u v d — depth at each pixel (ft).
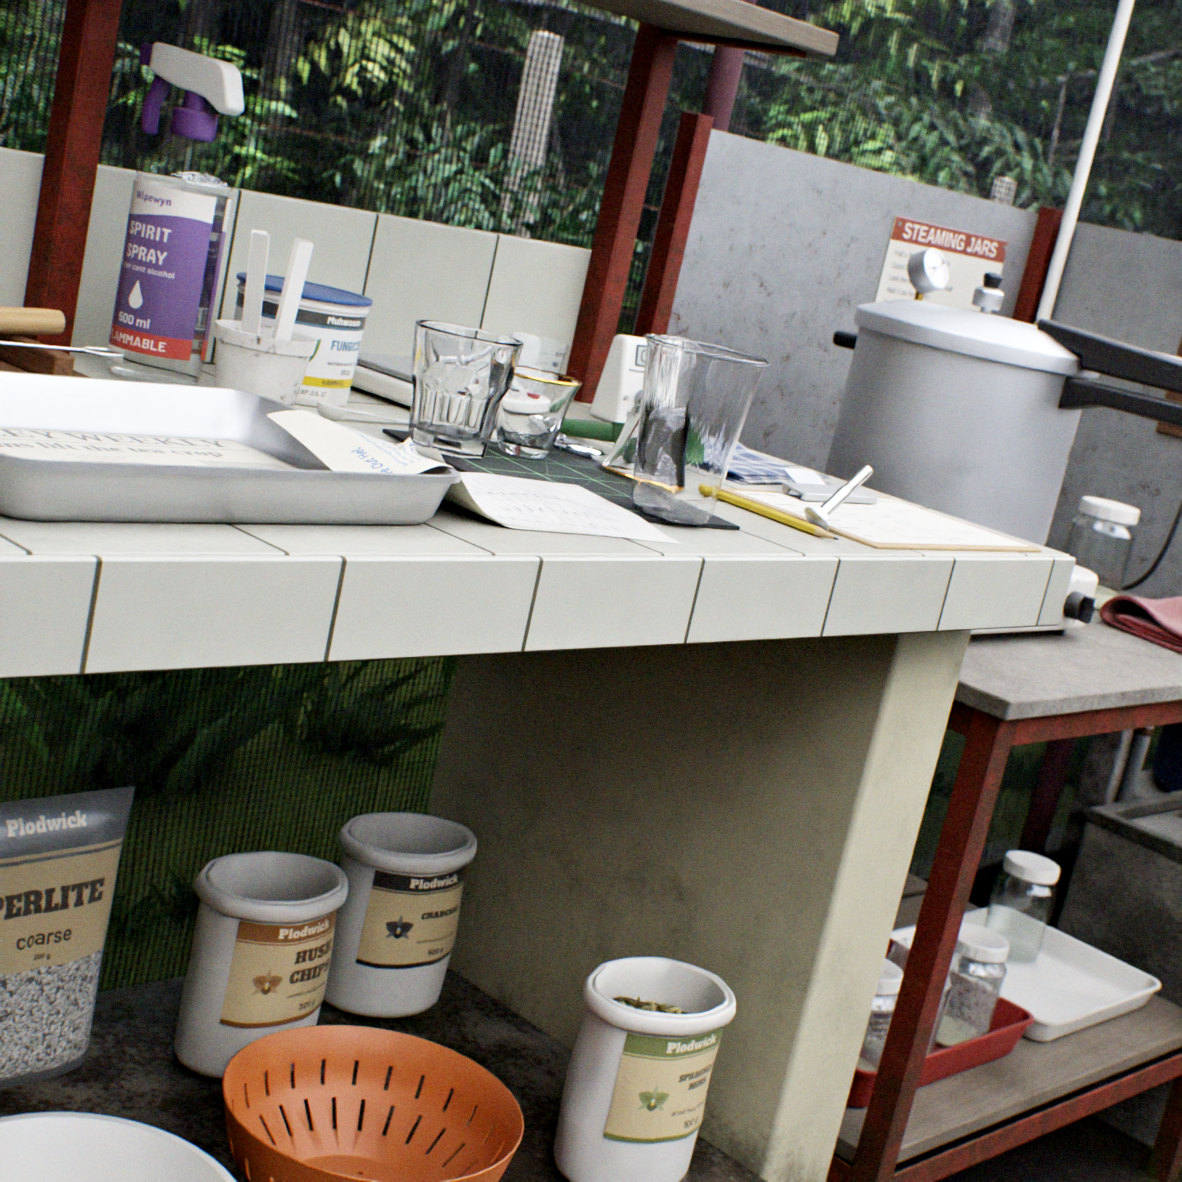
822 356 7.389
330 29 5.710
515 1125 4.895
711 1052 5.201
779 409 7.299
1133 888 8.091
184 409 4.097
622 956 5.859
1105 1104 7.039
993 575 4.927
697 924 5.643
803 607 4.366
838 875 5.280
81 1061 5.269
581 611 3.821
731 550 4.194
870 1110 5.925
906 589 4.652
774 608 4.286
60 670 2.984
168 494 3.241
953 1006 6.806
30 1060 5.080
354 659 3.422
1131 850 8.096
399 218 5.633
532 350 6.185
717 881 5.586
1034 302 8.207
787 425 7.365
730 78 6.777
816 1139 5.629
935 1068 6.502
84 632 2.994
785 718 5.402
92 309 4.998
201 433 4.129
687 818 5.666
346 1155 5.077
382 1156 5.089
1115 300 8.006
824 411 7.507
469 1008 6.140
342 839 5.839
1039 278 8.179
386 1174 5.035
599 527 4.099
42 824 4.969
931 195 7.574
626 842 5.842
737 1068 5.541
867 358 6.388
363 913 5.814
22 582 2.887
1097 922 8.212
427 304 5.809
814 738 5.330
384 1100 5.170
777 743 5.423
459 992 6.241
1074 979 7.814
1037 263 8.173
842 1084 5.639
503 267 5.984
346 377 4.999
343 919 5.844
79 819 5.056
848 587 4.471
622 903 5.856
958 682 5.645
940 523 5.218
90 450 3.696
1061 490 8.195
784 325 7.164
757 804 5.477
